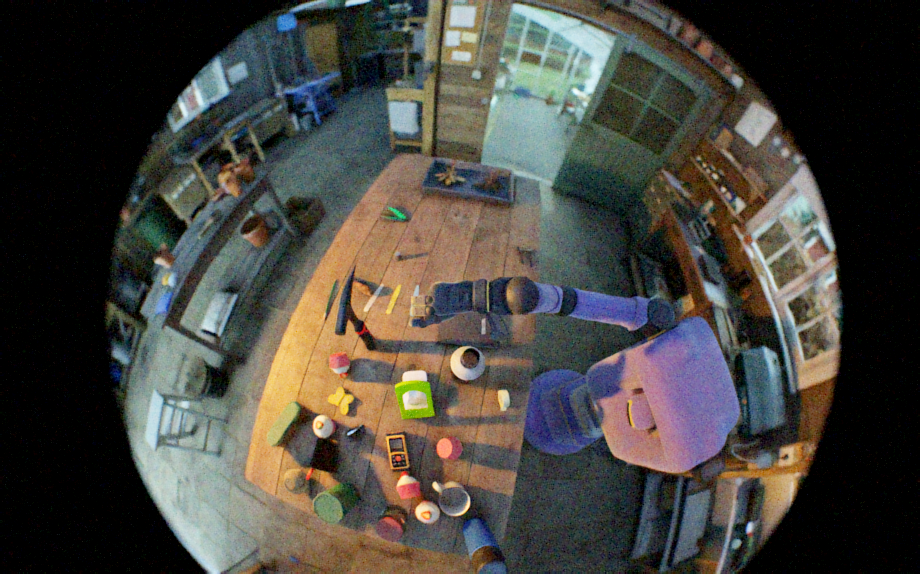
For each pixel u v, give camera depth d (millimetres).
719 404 433
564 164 2271
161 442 529
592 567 1023
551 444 1260
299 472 505
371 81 3984
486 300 422
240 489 917
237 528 761
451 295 427
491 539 428
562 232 2272
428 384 611
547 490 1286
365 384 696
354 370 708
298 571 760
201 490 777
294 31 1462
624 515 1217
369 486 567
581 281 2032
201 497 749
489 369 775
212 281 1501
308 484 511
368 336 668
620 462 885
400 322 799
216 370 1122
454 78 1632
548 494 1274
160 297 612
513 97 4376
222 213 905
